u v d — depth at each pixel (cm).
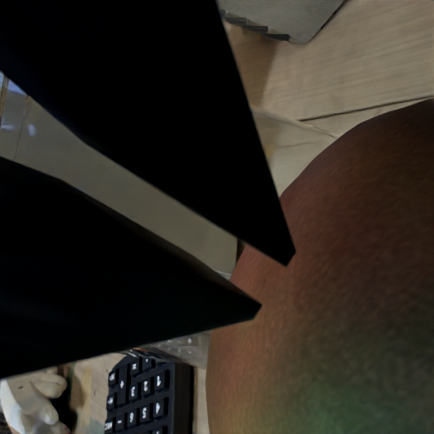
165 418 28.7
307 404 9.1
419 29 22.2
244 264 12.3
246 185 5.1
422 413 7.8
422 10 22.3
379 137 10.7
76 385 40.7
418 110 11.0
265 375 10.0
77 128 5.7
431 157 9.7
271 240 5.8
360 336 8.7
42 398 40.0
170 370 29.3
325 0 25.7
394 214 9.3
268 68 30.0
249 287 11.4
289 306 9.9
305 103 26.9
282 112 28.2
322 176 11.1
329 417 8.7
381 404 8.2
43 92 5.1
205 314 5.6
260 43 31.1
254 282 11.2
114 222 5.6
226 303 5.8
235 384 10.9
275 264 10.7
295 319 9.7
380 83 23.3
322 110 25.8
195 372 29.3
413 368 8.1
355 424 8.4
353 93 24.4
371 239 9.3
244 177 5.0
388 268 8.9
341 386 8.7
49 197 5.4
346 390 8.6
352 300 9.0
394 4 23.6
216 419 11.7
